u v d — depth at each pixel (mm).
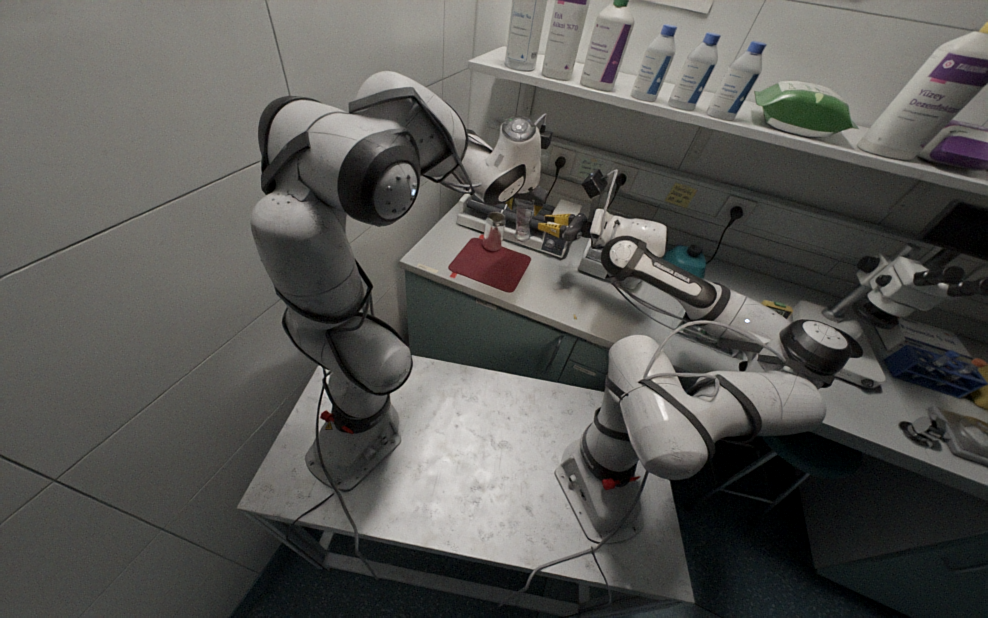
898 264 873
